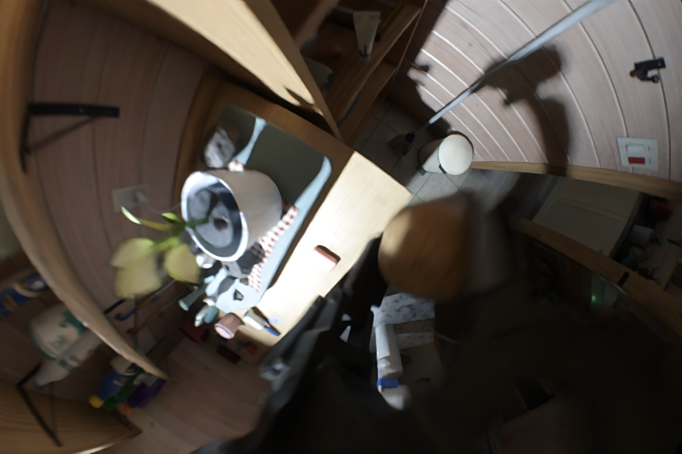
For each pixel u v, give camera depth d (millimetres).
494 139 580
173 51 157
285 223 345
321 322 63
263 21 62
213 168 322
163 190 360
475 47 263
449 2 178
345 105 374
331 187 387
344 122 678
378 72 568
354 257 449
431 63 459
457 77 437
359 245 433
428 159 935
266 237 366
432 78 542
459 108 596
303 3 80
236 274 340
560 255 646
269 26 68
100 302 202
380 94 909
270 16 62
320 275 490
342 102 372
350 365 54
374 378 1439
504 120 430
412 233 56
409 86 711
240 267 334
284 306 577
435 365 1291
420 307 524
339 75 344
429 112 822
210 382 786
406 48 421
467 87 444
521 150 469
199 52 170
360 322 68
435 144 841
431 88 610
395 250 59
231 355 892
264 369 64
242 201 194
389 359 432
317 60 333
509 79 268
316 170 296
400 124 1045
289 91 225
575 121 159
